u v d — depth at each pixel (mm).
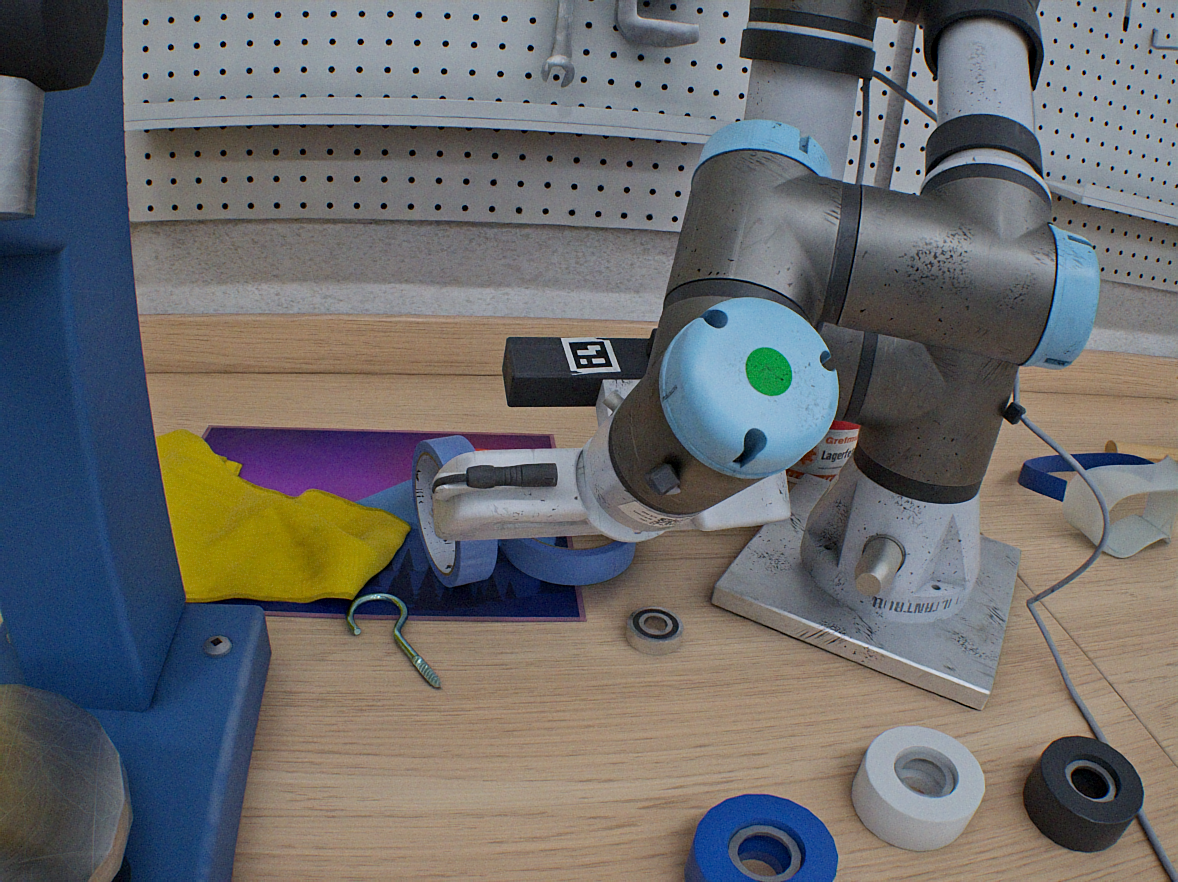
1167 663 499
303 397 758
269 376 793
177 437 617
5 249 234
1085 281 296
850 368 466
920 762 403
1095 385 975
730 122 657
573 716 439
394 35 668
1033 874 347
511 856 353
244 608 429
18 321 269
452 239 787
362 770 389
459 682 454
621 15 655
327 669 450
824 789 402
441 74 692
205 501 569
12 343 272
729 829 348
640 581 556
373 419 731
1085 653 511
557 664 476
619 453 348
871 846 368
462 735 419
